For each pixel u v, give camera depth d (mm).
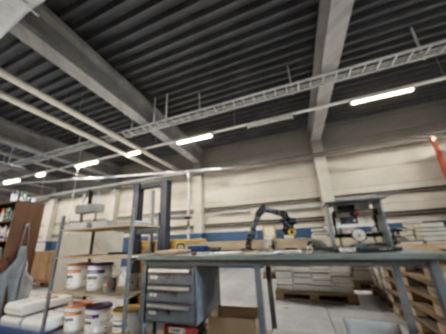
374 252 1327
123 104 5029
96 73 4472
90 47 4288
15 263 2724
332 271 3325
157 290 1757
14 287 2645
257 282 1486
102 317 2085
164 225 3268
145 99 5830
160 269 1764
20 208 2887
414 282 2217
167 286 1723
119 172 10876
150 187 3614
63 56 3696
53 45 3553
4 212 3104
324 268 3361
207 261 1669
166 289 1694
